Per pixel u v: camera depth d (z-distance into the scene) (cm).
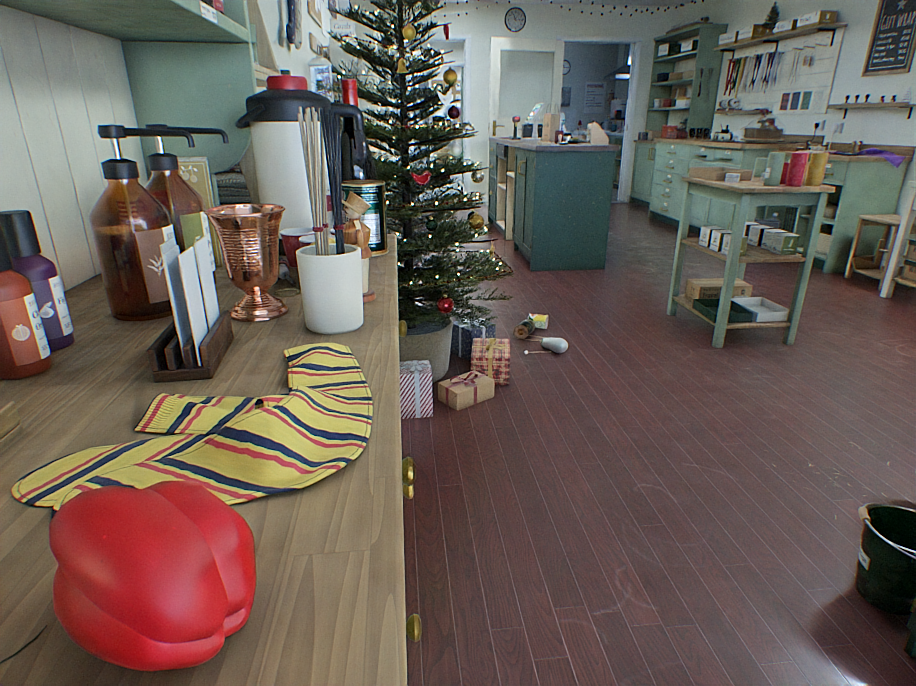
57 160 80.4
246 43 103.3
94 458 40.6
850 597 139.9
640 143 765.2
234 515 26.3
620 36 733.0
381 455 41.6
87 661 25.8
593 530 162.6
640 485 182.7
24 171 73.1
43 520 34.8
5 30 70.6
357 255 63.9
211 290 59.3
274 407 41.6
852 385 251.9
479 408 231.4
